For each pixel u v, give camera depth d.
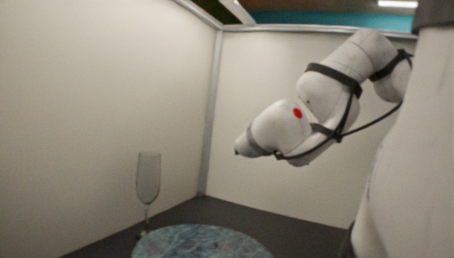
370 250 0.109
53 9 0.375
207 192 0.980
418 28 0.069
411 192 0.053
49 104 0.404
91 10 0.444
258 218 0.814
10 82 0.336
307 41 0.803
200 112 0.900
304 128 0.423
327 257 0.593
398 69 0.379
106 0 0.470
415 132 0.058
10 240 0.360
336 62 0.414
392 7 3.790
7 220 0.353
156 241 0.543
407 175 0.057
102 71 0.502
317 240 0.686
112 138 0.558
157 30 0.632
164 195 0.773
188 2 0.697
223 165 0.947
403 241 0.053
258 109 0.884
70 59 0.427
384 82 0.422
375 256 0.107
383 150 0.090
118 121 0.567
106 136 0.541
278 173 0.864
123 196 0.612
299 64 0.819
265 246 0.634
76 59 0.439
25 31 0.342
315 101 0.424
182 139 0.823
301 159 0.429
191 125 0.859
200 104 0.891
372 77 0.440
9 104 0.339
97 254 0.488
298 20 4.808
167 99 0.722
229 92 0.926
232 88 0.920
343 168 0.775
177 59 0.732
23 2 0.330
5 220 0.351
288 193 0.851
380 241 0.106
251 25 0.859
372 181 0.097
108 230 0.573
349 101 0.399
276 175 0.867
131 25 0.549
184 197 0.883
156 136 0.702
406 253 0.052
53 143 0.422
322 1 4.181
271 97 0.863
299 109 0.429
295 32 0.818
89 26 0.449
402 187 0.058
